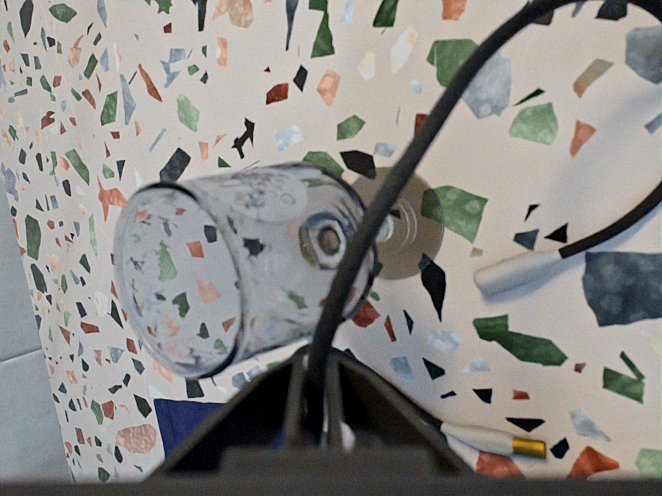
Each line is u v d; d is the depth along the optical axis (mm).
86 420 496
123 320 416
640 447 196
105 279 421
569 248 189
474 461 241
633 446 197
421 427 87
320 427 111
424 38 216
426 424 88
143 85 339
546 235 201
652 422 192
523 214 205
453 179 220
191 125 318
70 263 453
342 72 244
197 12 295
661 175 175
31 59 422
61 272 467
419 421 89
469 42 205
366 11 230
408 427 90
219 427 89
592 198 189
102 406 469
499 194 209
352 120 245
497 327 221
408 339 250
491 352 225
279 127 274
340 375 109
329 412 86
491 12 198
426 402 251
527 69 194
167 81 323
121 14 338
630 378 193
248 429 99
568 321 203
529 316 212
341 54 242
